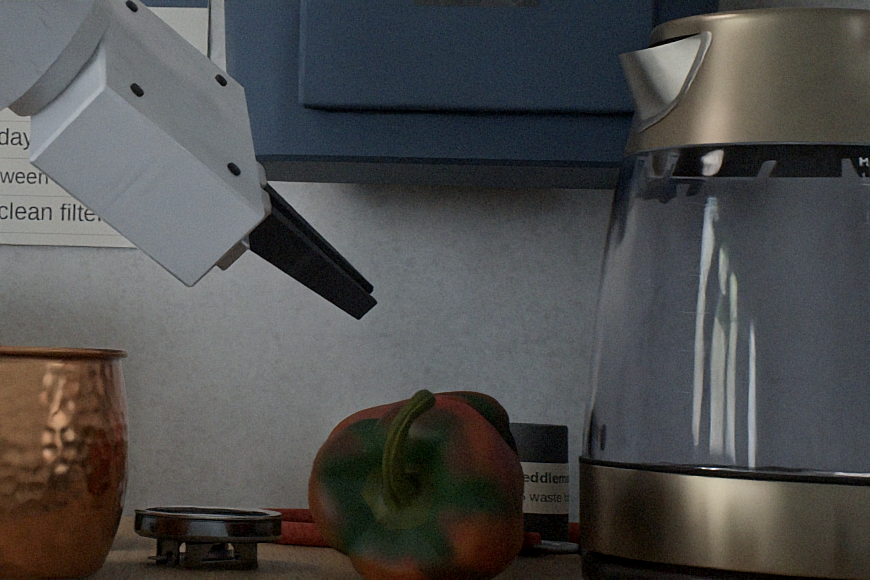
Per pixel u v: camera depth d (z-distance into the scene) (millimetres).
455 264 1192
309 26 1053
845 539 803
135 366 1200
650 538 837
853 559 802
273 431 1191
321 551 997
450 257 1192
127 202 814
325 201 1200
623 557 862
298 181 1159
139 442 1196
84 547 825
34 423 812
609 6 1044
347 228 1198
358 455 812
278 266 879
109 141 802
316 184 1201
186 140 813
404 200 1197
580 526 891
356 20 1052
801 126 836
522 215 1192
